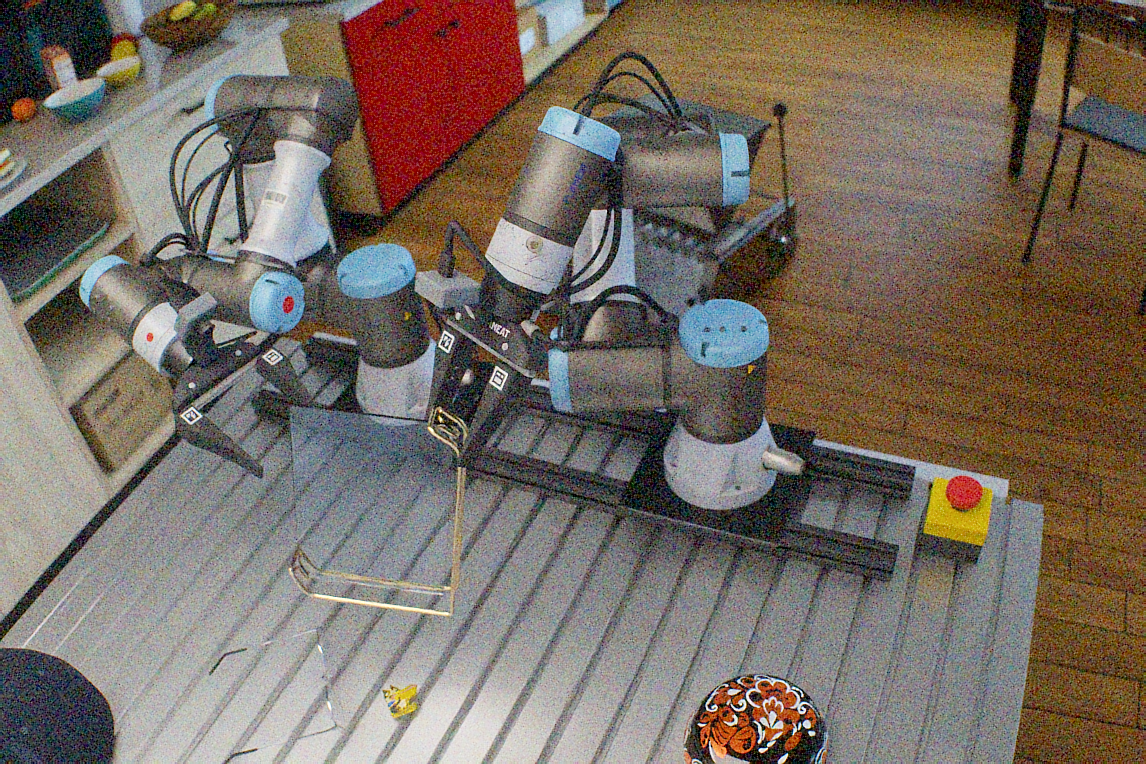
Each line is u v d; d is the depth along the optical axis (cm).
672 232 256.9
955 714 80.2
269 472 115.7
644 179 76.6
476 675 90.2
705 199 77.6
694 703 85.3
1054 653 162.2
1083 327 236.9
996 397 219.7
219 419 124.8
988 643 86.9
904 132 335.0
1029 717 152.7
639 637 91.9
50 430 187.6
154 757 84.5
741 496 98.0
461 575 100.3
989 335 238.4
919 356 234.8
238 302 89.3
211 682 91.5
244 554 105.3
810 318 251.6
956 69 381.9
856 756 78.6
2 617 180.5
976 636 86.5
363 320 106.3
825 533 95.7
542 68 386.1
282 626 97.9
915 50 401.4
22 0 195.0
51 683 80.8
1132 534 180.8
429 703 88.1
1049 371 224.8
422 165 314.0
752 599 93.9
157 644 95.7
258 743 85.5
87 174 194.0
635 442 113.6
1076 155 314.2
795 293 261.0
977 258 266.8
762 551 98.4
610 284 93.6
